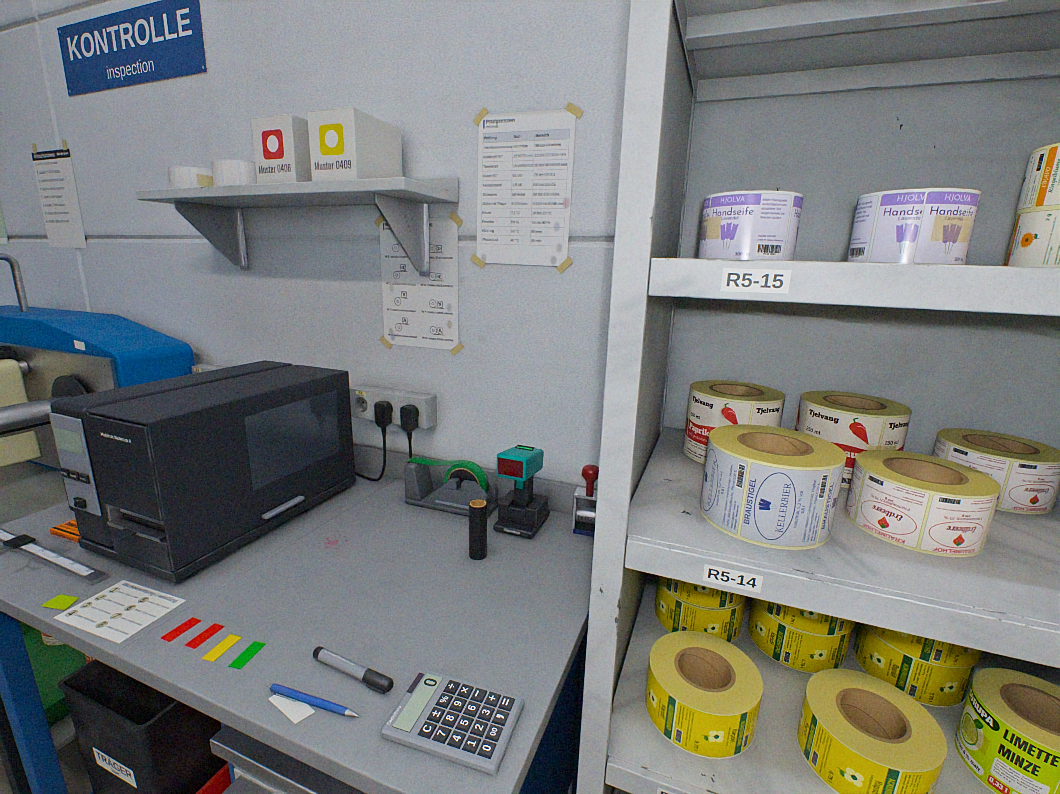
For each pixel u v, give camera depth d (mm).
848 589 507
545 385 1116
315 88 1161
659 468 800
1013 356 785
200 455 861
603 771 677
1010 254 526
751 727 689
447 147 1074
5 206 1718
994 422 813
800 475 552
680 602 893
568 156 985
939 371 825
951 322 805
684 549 569
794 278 463
